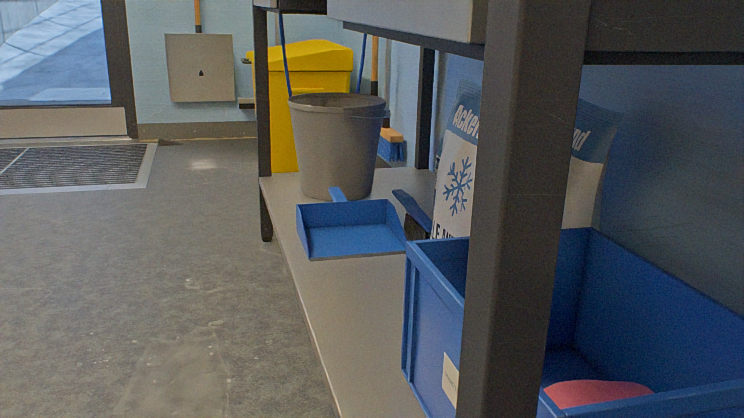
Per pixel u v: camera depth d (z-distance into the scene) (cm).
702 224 96.7
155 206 234.4
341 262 133.6
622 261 86.6
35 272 176.7
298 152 173.6
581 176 101.8
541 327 36.9
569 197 104.0
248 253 193.9
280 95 270.4
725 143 91.5
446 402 77.0
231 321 153.2
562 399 73.7
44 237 202.0
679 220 101.5
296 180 192.5
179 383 128.1
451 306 71.7
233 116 344.9
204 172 281.1
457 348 72.3
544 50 31.3
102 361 135.0
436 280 76.0
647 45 37.3
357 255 136.9
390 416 84.6
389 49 237.6
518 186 33.4
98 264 183.1
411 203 153.2
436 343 79.2
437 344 78.9
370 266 132.0
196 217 224.0
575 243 93.8
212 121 342.8
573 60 31.9
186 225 216.0
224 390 126.3
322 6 137.5
